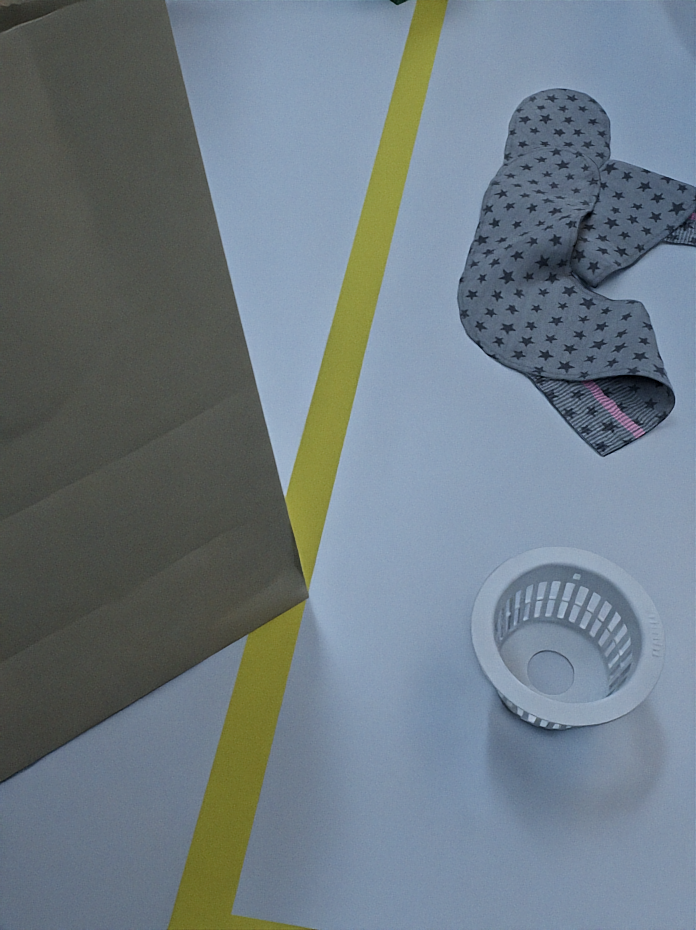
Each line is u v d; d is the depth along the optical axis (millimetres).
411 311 570
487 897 394
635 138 647
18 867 406
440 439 518
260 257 598
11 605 351
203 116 673
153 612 406
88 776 425
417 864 401
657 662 393
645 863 400
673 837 405
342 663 450
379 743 429
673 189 602
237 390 350
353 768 423
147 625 409
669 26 711
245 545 415
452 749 427
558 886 396
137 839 410
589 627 445
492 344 551
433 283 581
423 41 712
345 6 739
